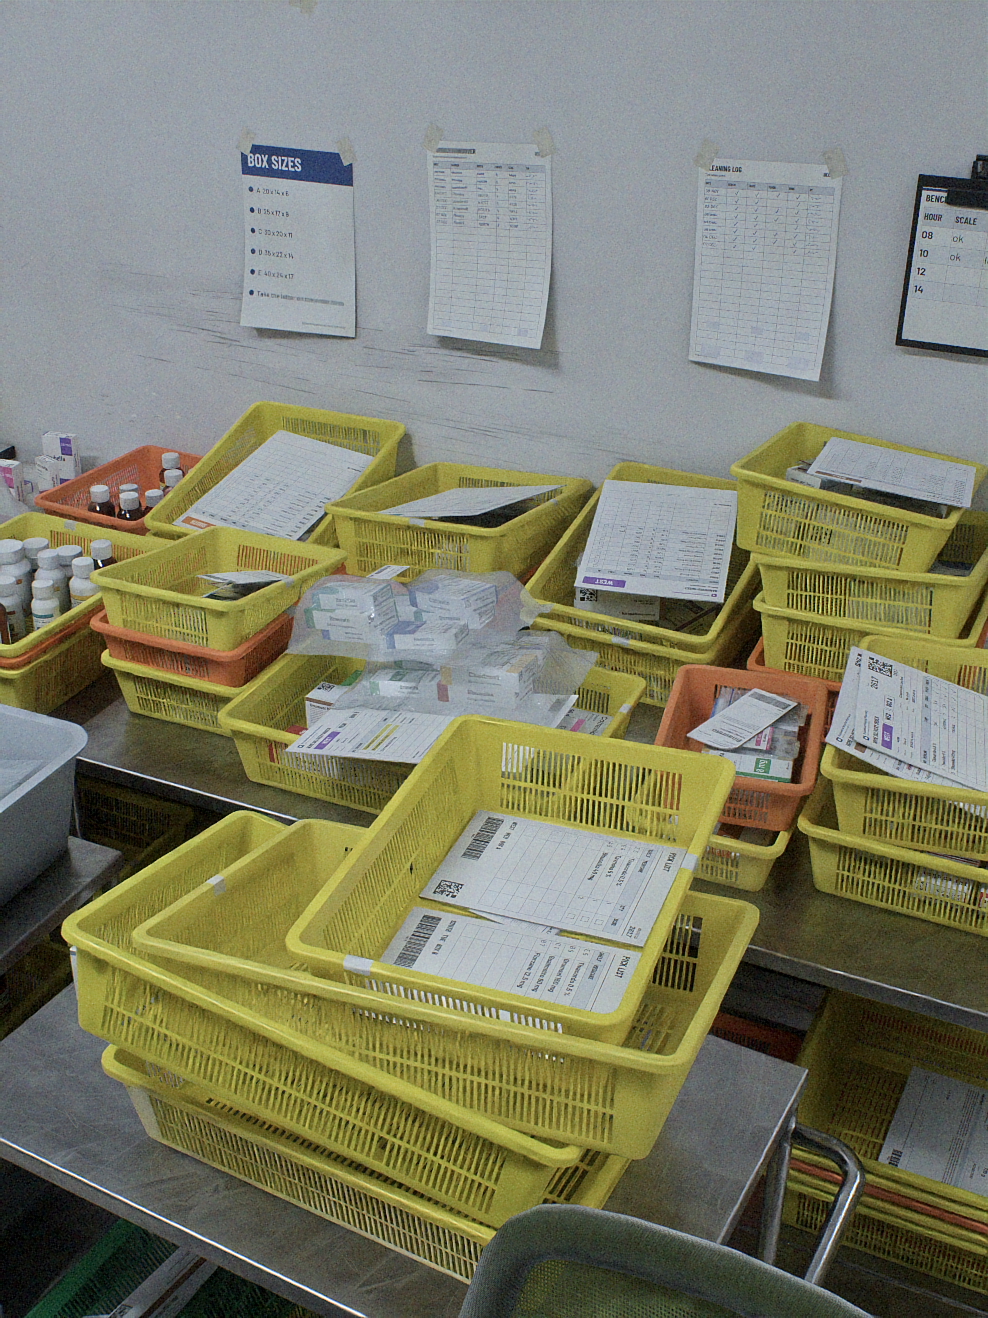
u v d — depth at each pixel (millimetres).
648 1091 1124
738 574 2396
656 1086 1122
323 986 1183
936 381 2235
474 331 2468
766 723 1831
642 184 2291
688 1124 1452
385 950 1338
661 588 2186
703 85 2192
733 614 2268
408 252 2500
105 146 2653
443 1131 1304
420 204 2454
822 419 2331
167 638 2003
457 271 2467
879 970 1653
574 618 2210
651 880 1412
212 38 2480
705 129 2218
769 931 1709
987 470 2234
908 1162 1956
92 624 2027
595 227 2350
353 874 1290
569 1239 909
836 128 2142
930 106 2079
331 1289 1281
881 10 2053
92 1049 1528
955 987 1630
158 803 2604
